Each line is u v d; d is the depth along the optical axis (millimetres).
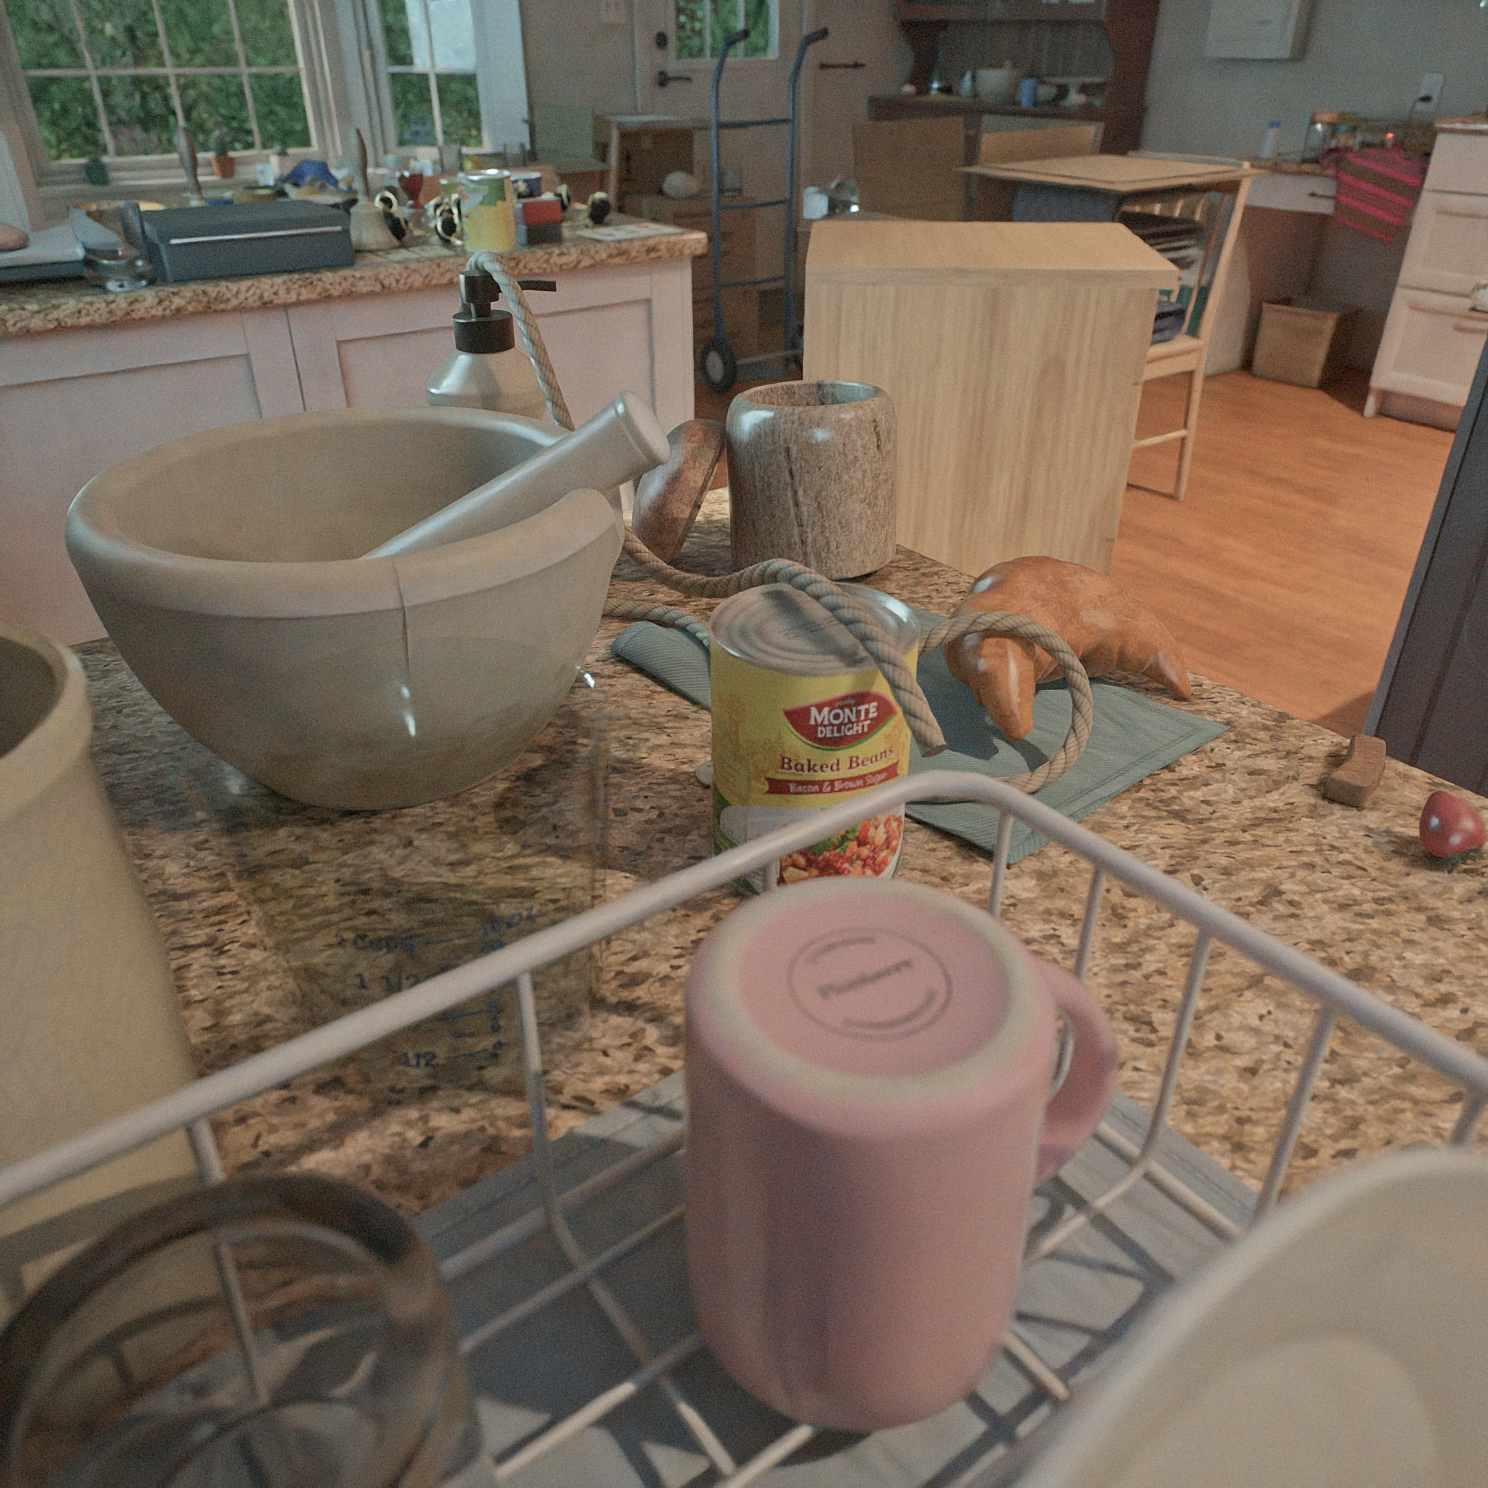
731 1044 232
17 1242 278
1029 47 5553
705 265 4641
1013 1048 231
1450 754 1821
